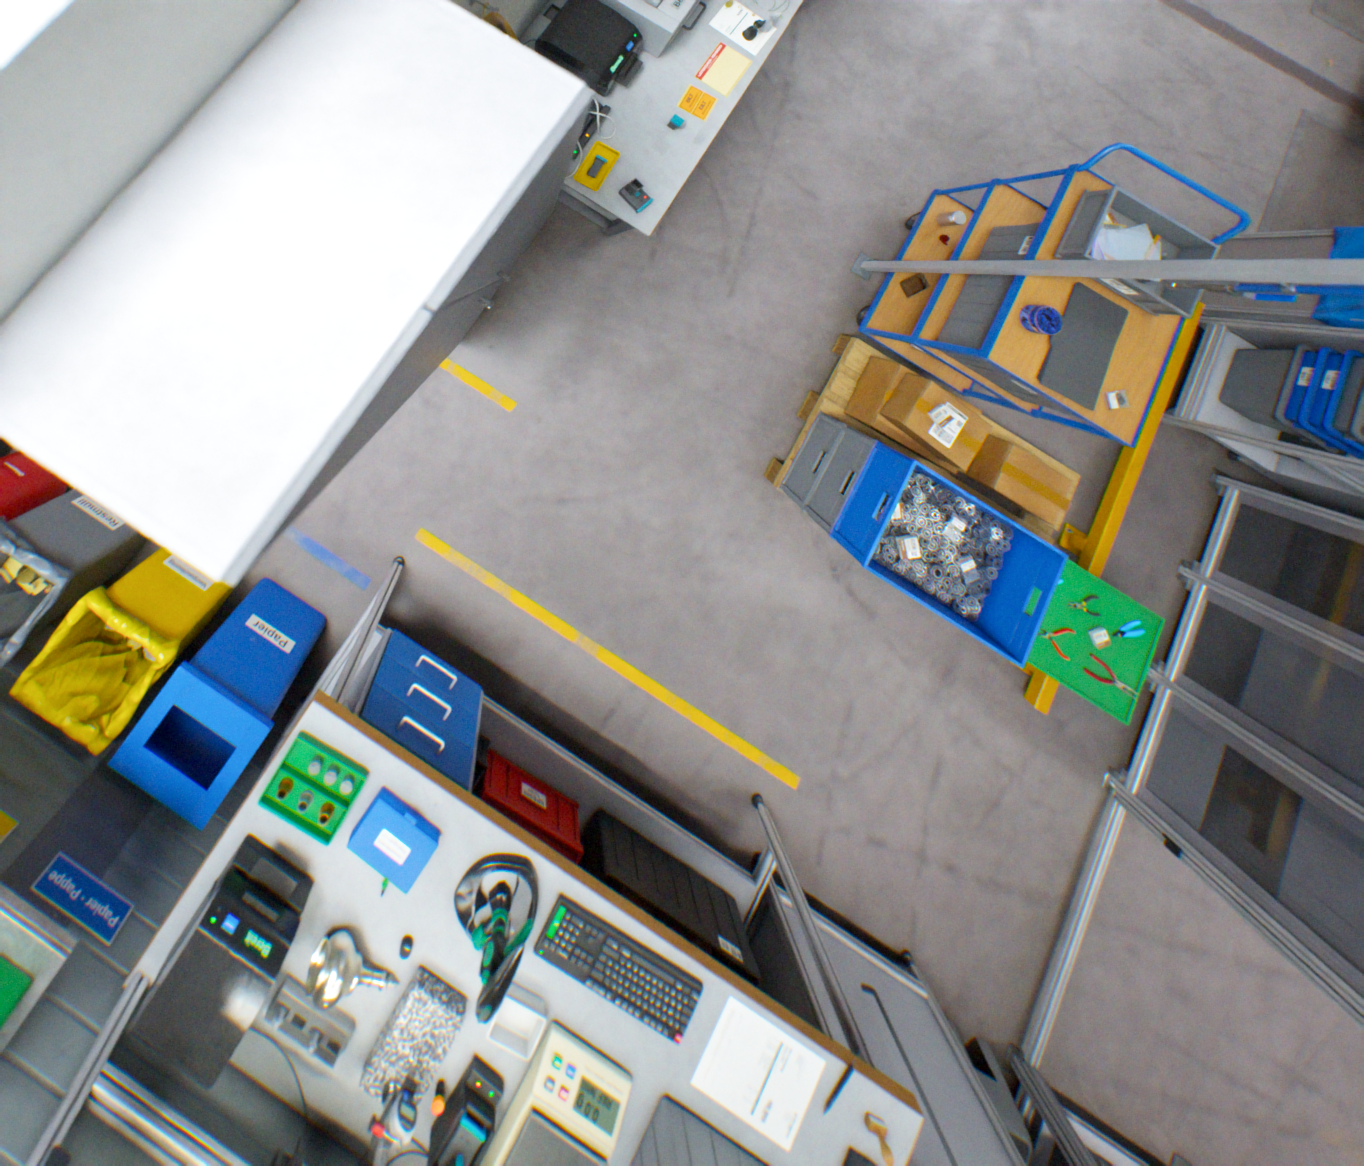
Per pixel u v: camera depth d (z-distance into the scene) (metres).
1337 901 1.832
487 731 2.079
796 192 2.824
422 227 0.742
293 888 1.358
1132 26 3.185
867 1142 1.401
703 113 1.919
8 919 1.185
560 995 1.415
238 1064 1.342
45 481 2.172
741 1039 1.424
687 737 2.299
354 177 0.748
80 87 0.581
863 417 2.339
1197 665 2.421
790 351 2.657
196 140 0.743
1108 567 2.564
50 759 1.671
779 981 1.910
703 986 1.441
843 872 2.244
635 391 2.565
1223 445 2.612
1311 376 2.354
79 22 0.537
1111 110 3.061
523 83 0.794
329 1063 1.331
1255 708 2.218
